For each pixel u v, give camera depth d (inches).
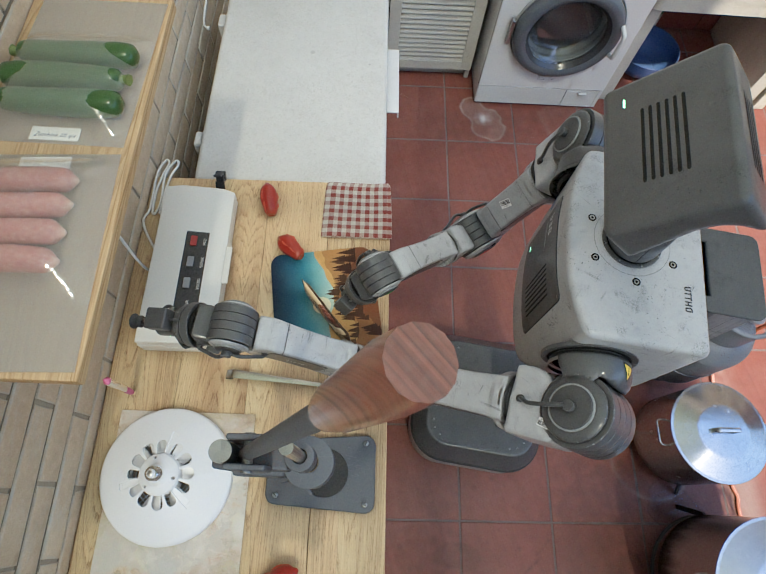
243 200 49.98
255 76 57.56
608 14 78.40
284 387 43.16
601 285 25.91
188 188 46.84
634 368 28.23
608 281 26.01
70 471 37.85
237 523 38.95
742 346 64.43
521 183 37.33
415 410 6.42
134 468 38.35
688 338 24.96
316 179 52.54
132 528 37.53
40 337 23.32
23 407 32.29
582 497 72.75
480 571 68.81
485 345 70.63
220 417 41.93
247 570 37.86
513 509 71.91
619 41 84.76
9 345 23.14
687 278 26.21
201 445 39.66
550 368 29.26
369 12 61.93
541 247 31.53
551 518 71.64
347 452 40.63
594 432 24.54
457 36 92.26
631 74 100.83
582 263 26.36
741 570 52.88
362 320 45.45
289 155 53.57
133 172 27.52
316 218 49.44
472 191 91.89
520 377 28.63
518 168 94.14
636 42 88.03
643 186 19.61
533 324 31.39
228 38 59.67
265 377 42.80
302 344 31.40
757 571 52.56
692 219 18.11
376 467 40.93
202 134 55.52
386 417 6.86
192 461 38.81
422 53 96.00
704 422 63.89
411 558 69.20
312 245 48.32
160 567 37.64
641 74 99.50
